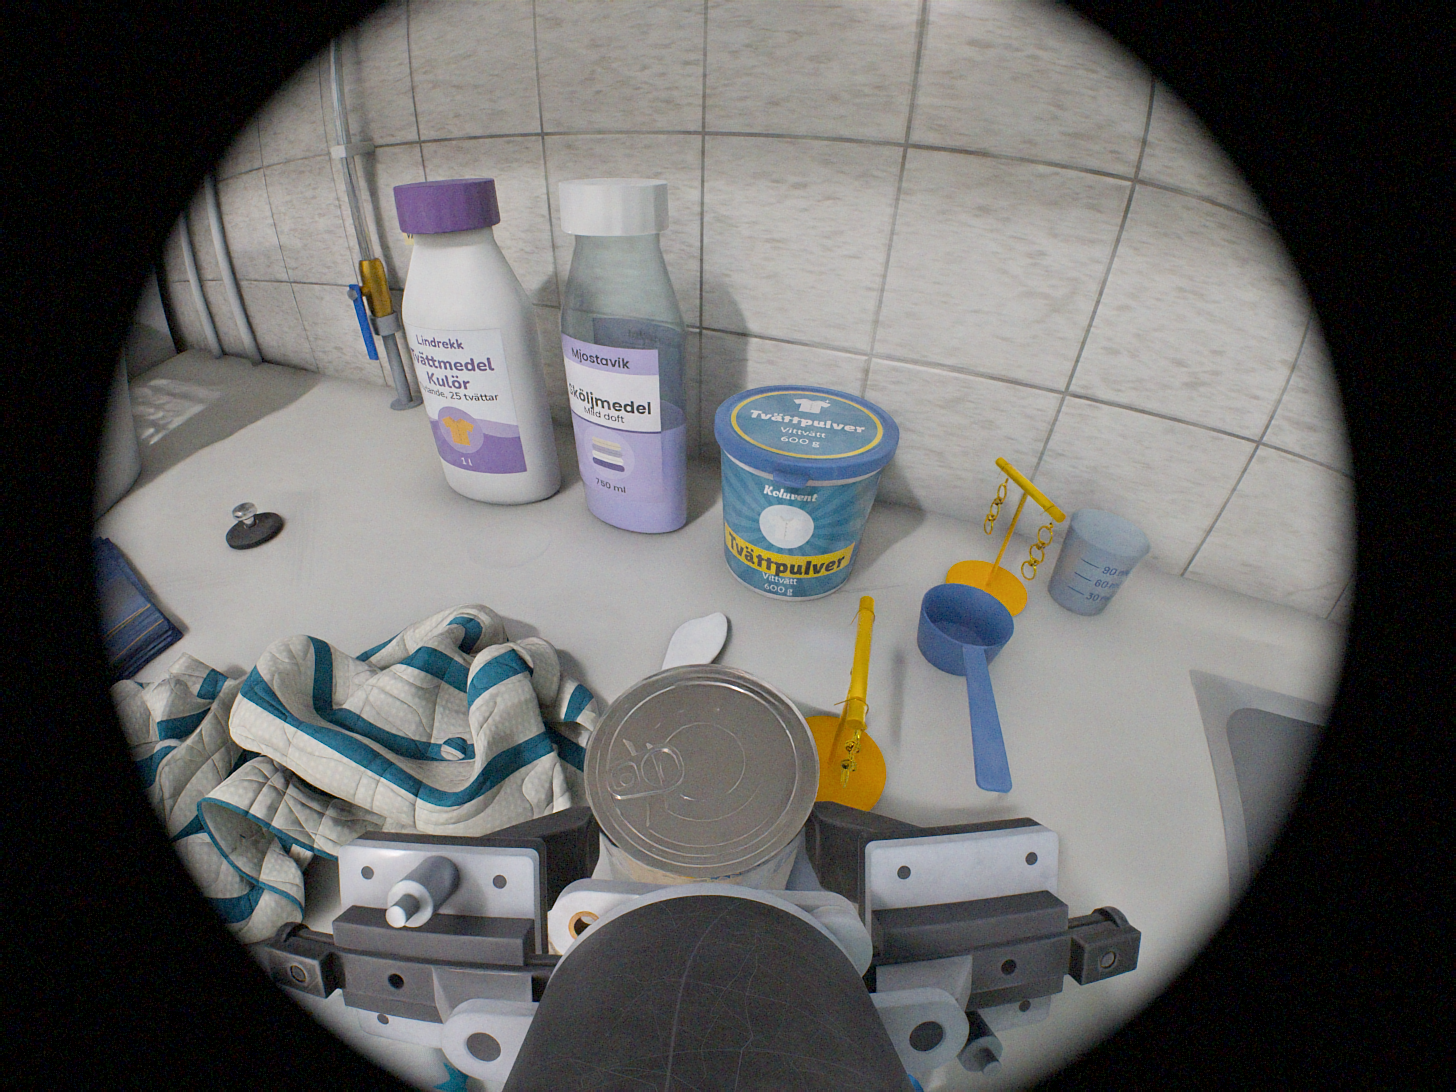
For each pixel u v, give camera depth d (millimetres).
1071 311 362
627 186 300
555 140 429
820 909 89
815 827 162
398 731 253
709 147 392
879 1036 60
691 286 460
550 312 528
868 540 455
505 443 437
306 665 257
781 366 470
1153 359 355
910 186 358
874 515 485
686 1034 50
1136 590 414
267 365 757
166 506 460
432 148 472
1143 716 318
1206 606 400
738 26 337
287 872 207
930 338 411
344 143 465
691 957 64
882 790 276
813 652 356
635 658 347
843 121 350
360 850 104
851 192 375
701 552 435
